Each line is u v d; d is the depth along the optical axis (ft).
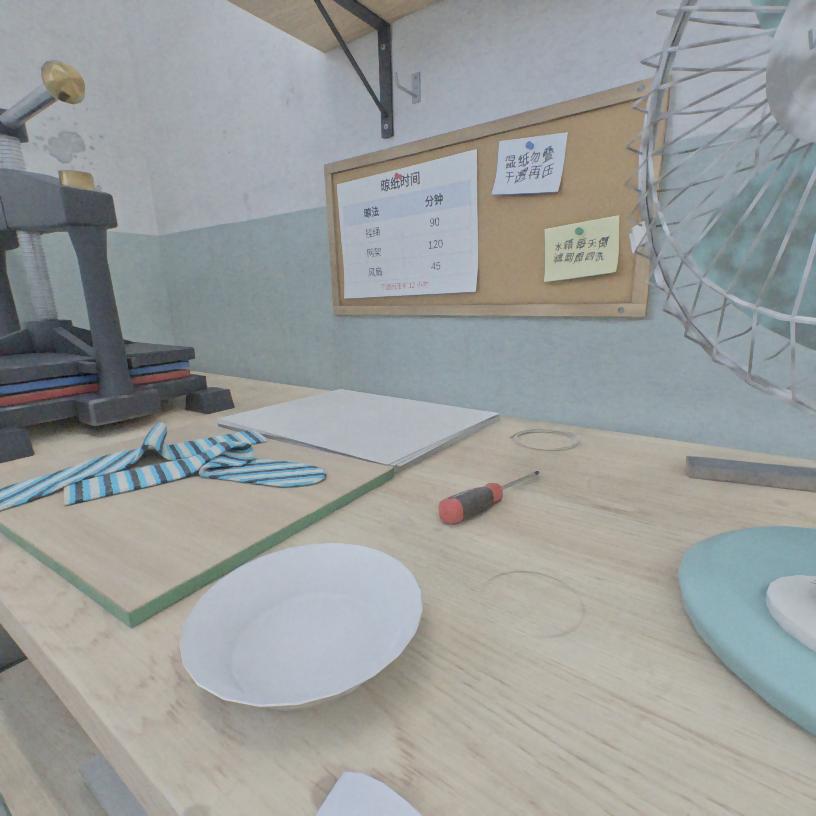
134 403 2.344
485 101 2.261
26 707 3.199
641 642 0.880
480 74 2.249
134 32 3.822
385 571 0.991
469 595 1.024
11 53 3.349
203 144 3.606
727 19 1.698
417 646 0.882
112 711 0.767
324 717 0.742
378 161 2.644
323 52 2.737
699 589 0.916
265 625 0.935
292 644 0.883
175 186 3.944
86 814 2.532
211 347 4.140
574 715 0.734
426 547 1.219
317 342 3.316
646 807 0.607
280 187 3.210
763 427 1.878
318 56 2.791
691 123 1.814
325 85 2.805
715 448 1.901
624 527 1.296
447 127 2.402
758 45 1.664
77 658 0.881
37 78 3.473
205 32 3.327
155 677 0.830
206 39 3.337
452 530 1.302
